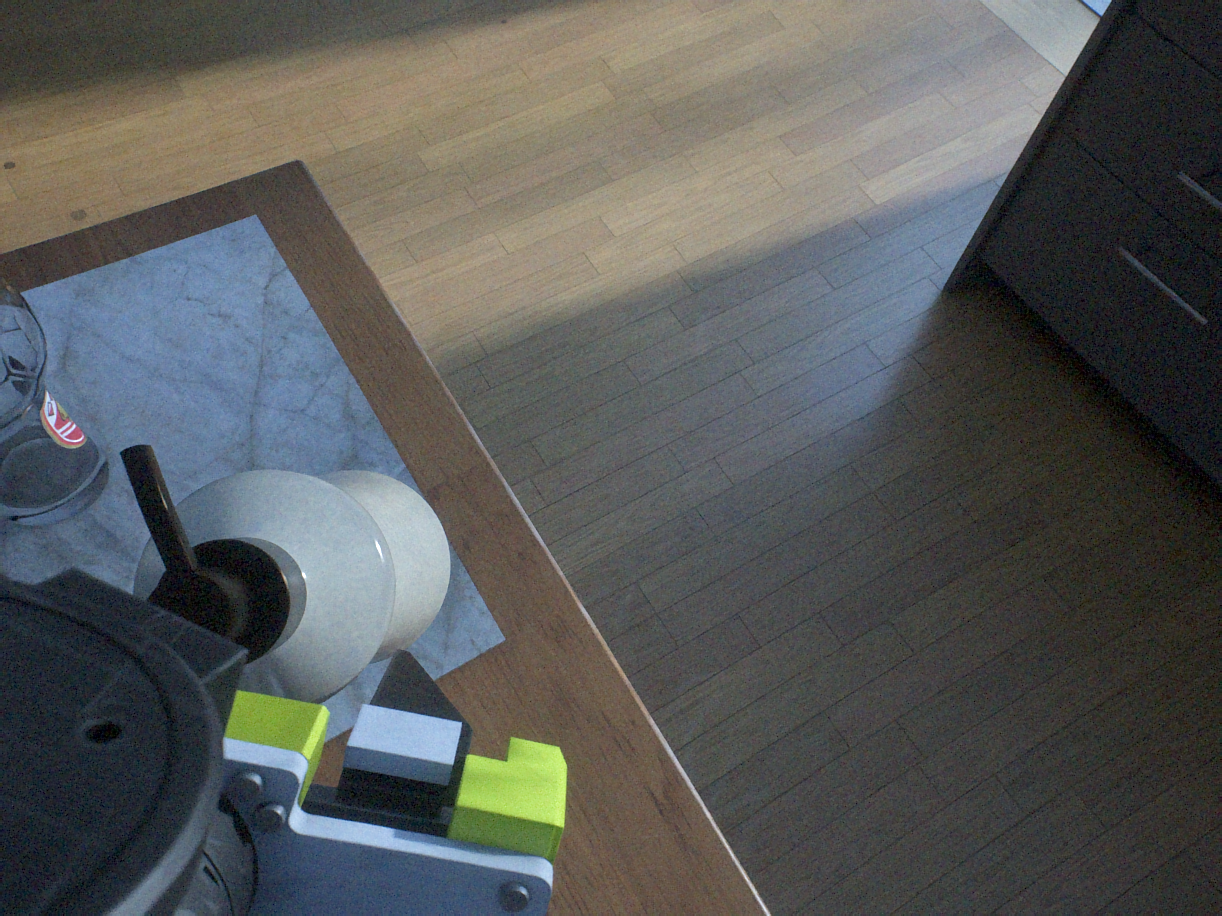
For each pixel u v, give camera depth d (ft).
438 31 7.532
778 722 5.142
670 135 7.159
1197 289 5.170
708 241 6.704
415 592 1.135
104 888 0.274
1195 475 5.945
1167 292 5.140
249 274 2.037
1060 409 6.171
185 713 0.336
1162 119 4.957
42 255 2.039
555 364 6.157
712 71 7.489
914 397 6.167
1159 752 5.193
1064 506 5.845
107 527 1.757
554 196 6.828
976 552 5.673
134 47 7.237
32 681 0.330
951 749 5.130
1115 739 5.209
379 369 1.954
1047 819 5.000
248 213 2.124
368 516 0.920
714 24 7.730
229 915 0.594
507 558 1.772
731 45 7.630
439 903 0.649
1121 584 5.626
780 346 6.310
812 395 6.139
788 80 7.478
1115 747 5.190
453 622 1.700
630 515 5.673
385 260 6.481
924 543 5.683
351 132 7.001
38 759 0.304
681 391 6.107
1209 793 5.114
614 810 1.575
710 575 5.517
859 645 5.367
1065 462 5.990
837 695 5.228
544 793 0.671
